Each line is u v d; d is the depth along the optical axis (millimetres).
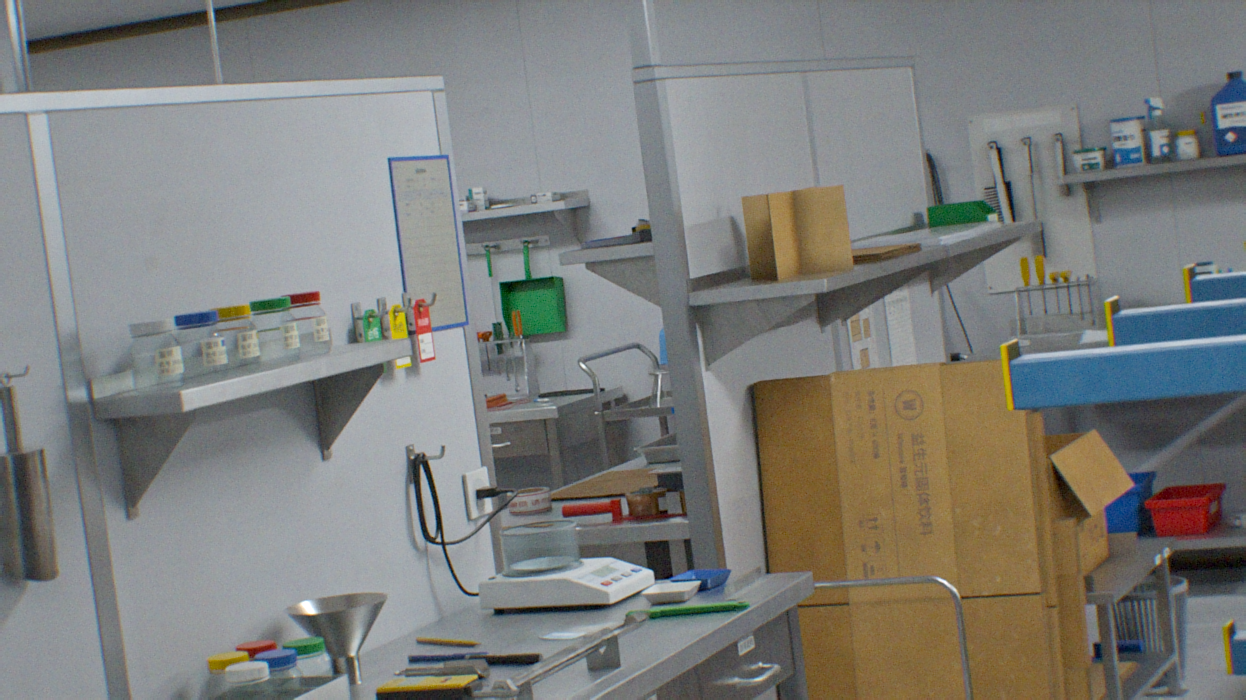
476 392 4776
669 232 5710
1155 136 8598
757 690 4364
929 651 5836
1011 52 8906
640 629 4210
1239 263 8679
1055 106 8856
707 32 9337
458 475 4686
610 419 8979
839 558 5921
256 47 10080
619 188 9541
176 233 3931
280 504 4131
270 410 4129
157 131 3909
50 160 3657
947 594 5818
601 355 9176
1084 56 8808
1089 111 8822
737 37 9294
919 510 5843
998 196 8933
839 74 6802
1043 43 8858
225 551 3976
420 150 4664
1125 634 7122
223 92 4084
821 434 5937
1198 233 8722
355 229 4426
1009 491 5758
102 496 3701
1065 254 8901
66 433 3637
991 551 5777
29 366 3573
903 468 5858
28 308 3583
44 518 3481
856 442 5903
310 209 4297
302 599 4166
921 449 5840
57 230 3658
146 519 3794
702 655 4086
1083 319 8756
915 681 5850
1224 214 8681
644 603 4456
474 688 3810
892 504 5869
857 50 9123
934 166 9046
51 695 3552
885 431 5874
